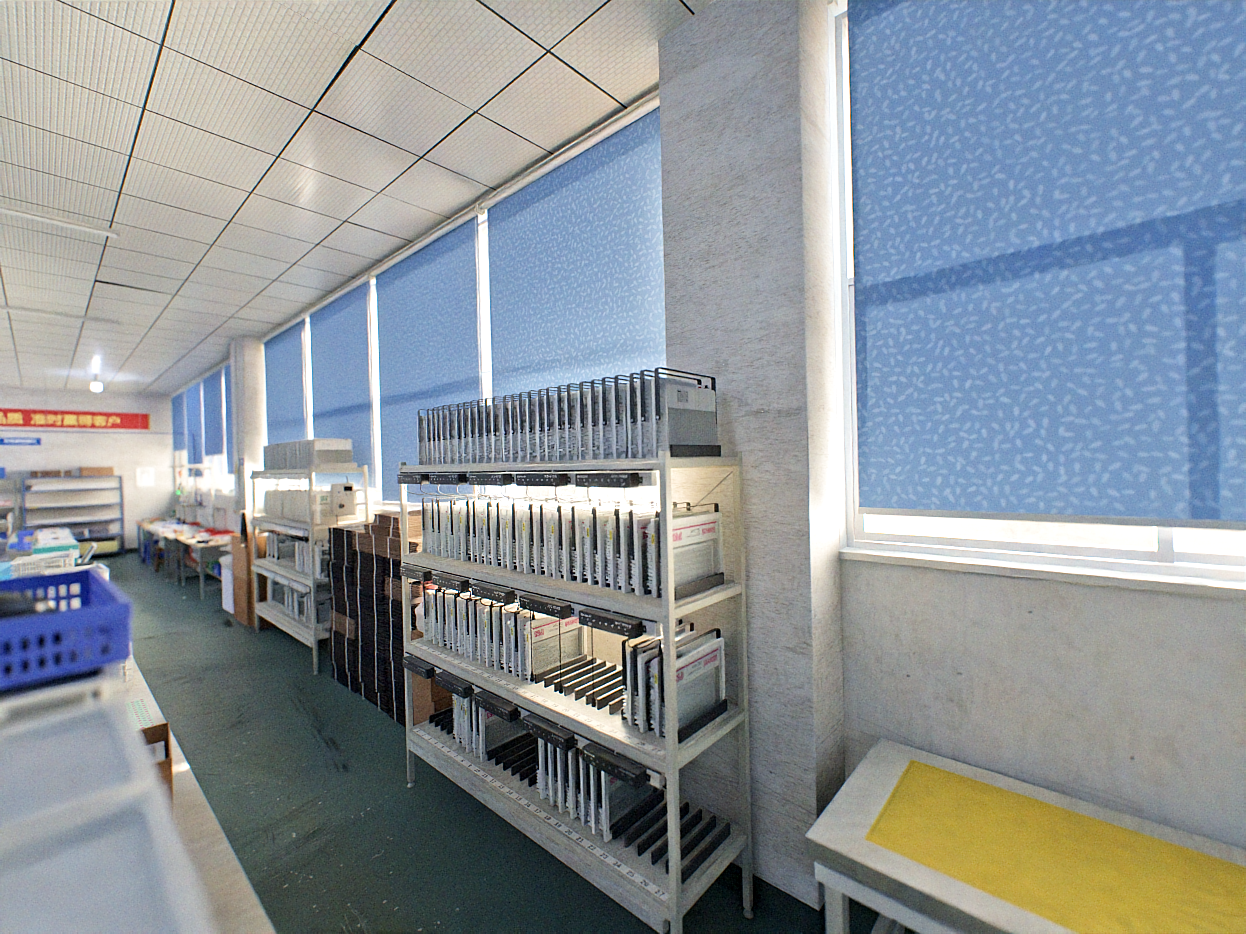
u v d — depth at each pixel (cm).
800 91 194.1
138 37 227.6
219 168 327.3
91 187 345.3
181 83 255.3
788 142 196.9
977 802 163.5
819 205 206.0
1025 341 170.4
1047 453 167.2
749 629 212.0
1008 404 173.7
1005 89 172.5
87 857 54.7
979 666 185.3
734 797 218.2
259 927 125.3
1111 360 156.8
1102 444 158.5
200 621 639.7
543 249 330.3
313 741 350.1
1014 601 178.2
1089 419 160.4
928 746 196.6
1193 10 144.4
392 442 476.7
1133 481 154.2
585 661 249.8
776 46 199.2
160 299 570.2
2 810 62.8
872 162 200.2
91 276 499.6
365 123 288.6
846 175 220.6
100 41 229.2
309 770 316.4
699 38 222.0
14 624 86.1
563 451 220.2
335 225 407.8
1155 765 156.4
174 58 239.8
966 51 179.4
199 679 460.1
